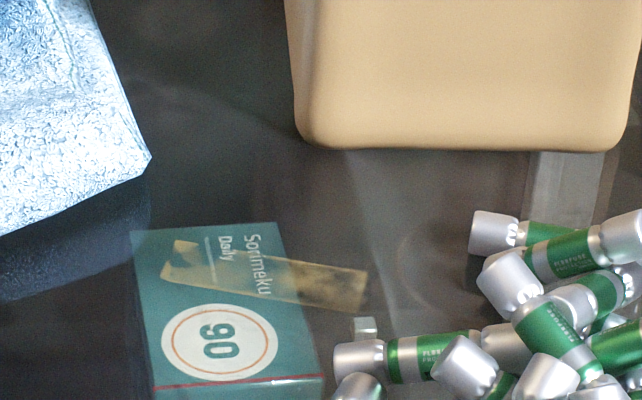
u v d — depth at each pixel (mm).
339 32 523
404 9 522
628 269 473
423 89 540
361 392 437
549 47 534
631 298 472
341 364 447
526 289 430
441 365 420
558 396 410
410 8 522
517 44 532
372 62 532
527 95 544
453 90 541
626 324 432
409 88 539
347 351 449
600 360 431
